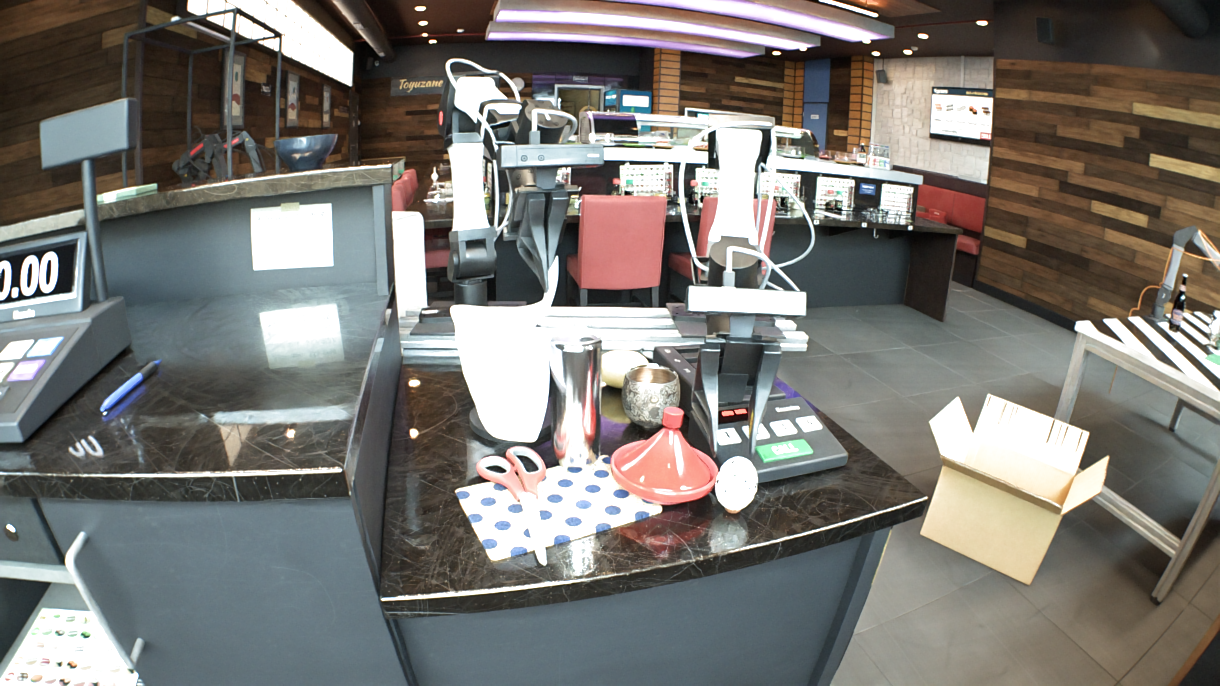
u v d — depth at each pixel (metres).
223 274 0.833
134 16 1.822
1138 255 3.284
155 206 0.664
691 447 0.692
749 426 0.668
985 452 1.770
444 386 0.888
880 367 3.115
